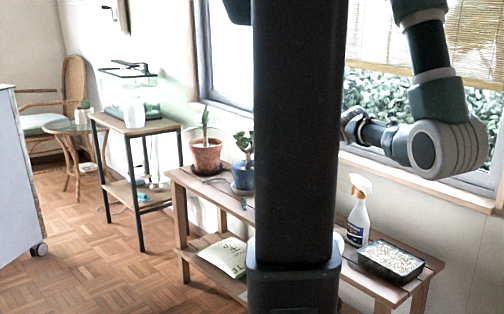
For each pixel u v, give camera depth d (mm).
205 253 1831
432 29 596
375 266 1166
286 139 524
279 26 471
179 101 2189
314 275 592
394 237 1419
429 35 596
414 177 1316
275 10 464
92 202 2721
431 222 1301
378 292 1099
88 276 1991
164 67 2208
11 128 1859
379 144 769
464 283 1274
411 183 1286
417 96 603
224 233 2073
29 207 2001
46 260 2088
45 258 2103
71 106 3339
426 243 1334
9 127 1848
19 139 1907
